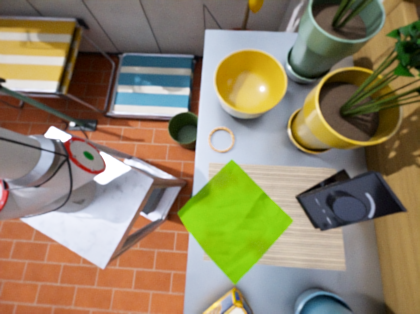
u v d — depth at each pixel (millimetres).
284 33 388
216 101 356
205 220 303
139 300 1015
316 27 242
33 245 1088
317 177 317
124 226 491
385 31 303
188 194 1138
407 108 261
